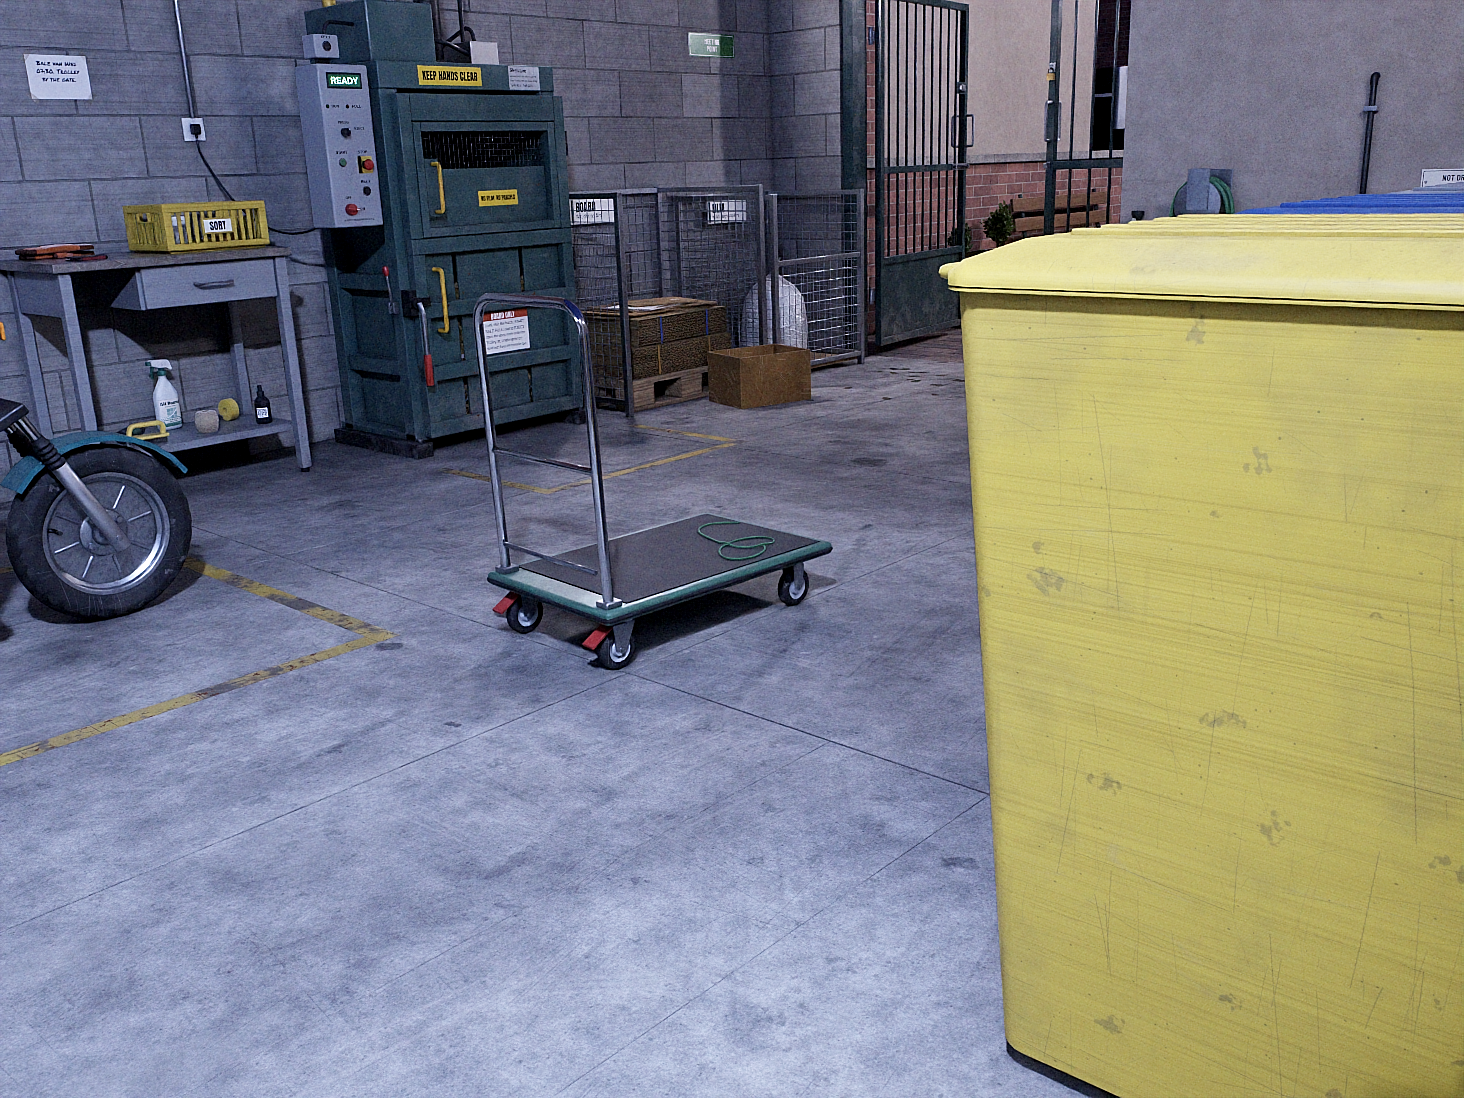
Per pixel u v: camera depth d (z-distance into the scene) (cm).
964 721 259.8
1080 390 127.0
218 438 482.2
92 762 255.5
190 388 514.8
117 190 481.5
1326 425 112.8
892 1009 172.5
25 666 308.4
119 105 476.9
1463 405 105.3
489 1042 168.8
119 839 224.9
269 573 374.9
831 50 700.1
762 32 721.5
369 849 218.5
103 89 471.9
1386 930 123.0
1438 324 104.8
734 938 189.6
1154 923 139.9
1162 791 134.4
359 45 489.6
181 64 490.9
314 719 272.1
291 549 398.6
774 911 196.1
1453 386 105.4
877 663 291.4
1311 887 126.7
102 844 223.4
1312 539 116.5
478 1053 166.8
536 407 559.7
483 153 573.0
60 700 287.1
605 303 669.5
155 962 188.8
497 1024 172.3
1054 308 126.2
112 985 183.7
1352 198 185.2
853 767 241.8
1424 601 111.8
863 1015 171.5
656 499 443.0
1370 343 108.5
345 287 534.7
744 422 570.4
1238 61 391.9
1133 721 134.2
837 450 508.3
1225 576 122.9
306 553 393.7
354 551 394.0
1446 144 359.9
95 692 290.9
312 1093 160.5
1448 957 119.8
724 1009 173.7
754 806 228.4
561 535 403.3
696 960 184.7
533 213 546.0
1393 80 365.0
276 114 521.9
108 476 331.9
